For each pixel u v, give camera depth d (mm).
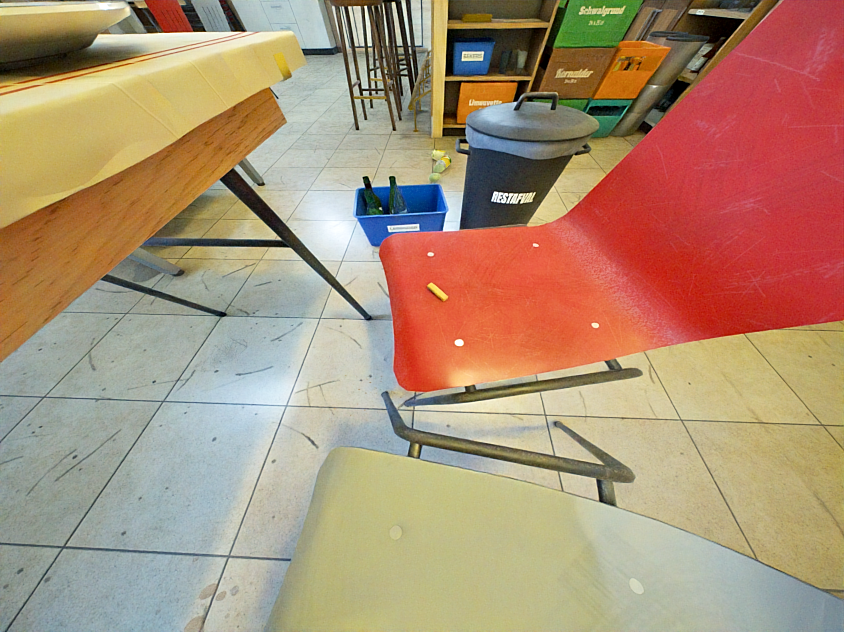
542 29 1332
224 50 161
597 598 185
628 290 338
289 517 522
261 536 504
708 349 750
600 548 199
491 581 191
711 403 654
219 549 493
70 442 614
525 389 286
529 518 211
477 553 199
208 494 547
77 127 96
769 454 581
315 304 875
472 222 929
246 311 859
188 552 491
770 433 608
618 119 1674
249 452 596
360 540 201
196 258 1036
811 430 611
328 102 2451
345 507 211
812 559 475
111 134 105
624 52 1344
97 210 125
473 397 283
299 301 884
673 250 293
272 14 3762
